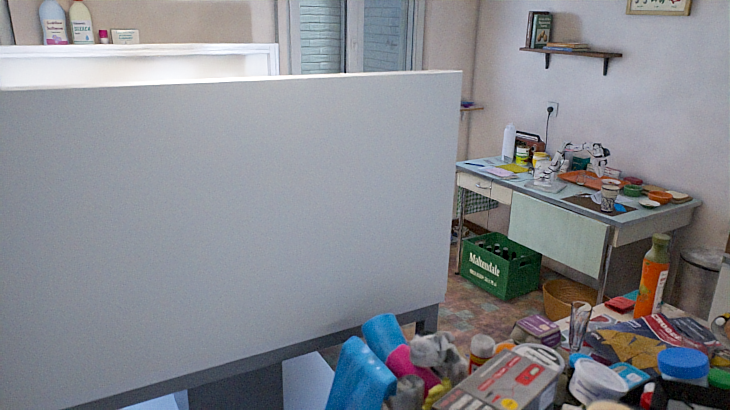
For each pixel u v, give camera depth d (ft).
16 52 6.427
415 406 3.559
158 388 4.072
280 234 4.135
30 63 6.611
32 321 3.454
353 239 4.478
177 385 4.142
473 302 10.799
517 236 9.885
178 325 3.946
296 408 6.675
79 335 3.622
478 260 11.303
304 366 7.468
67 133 3.243
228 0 9.914
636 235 8.674
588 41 10.606
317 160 4.105
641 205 8.821
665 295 10.084
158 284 3.784
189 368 4.112
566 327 5.142
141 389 4.008
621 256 10.730
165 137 3.522
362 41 11.841
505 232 13.315
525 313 10.437
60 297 3.494
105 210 3.473
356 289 4.644
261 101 3.762
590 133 10.887
